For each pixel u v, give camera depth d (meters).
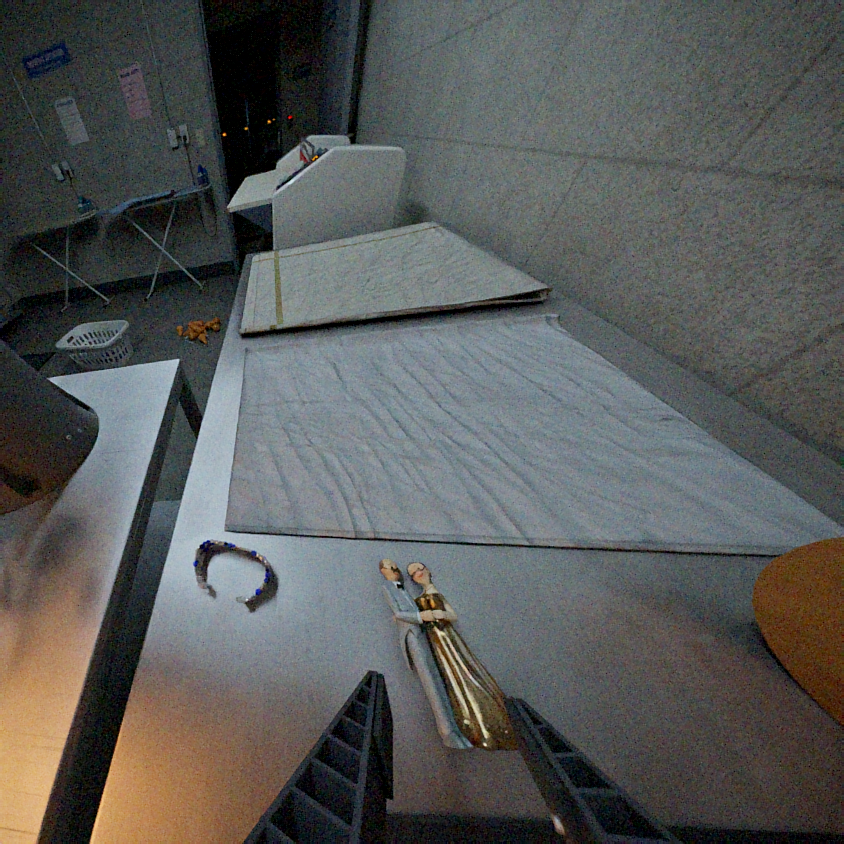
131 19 2.031
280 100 3.842
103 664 0.258
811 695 0.157
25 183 2.886
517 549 0.232
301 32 3.410
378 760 0.073
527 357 0.370
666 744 0.157
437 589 0.224
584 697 0.173
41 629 0.265
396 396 0.368
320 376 0.426
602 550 0.221
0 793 0.197
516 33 0.558
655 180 0.355
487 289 0.488
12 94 2.401
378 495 0.282
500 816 0.152
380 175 0.869
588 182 0.433
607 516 0.232
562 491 0.252
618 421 0.286
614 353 0.352
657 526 0.221
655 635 0.185
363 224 0.971
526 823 0.147
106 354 2.354
